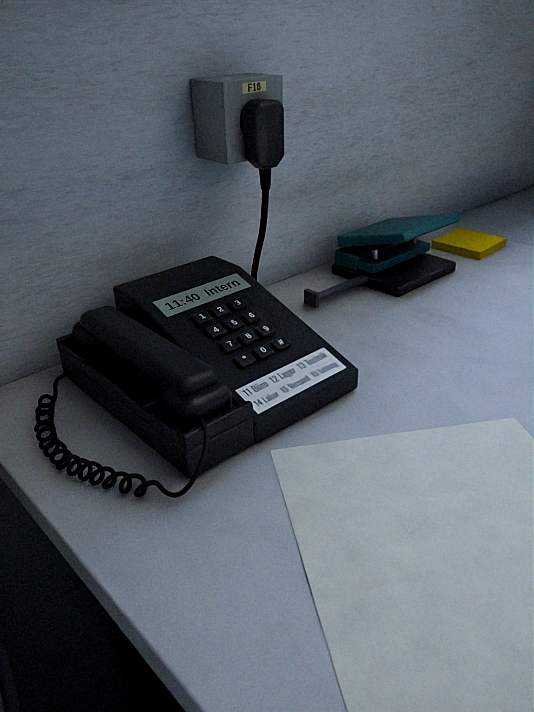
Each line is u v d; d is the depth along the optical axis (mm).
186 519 433
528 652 337
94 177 585
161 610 368
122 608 370
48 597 733
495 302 725
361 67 764
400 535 413
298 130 732
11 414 551
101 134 574
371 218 882
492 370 594
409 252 796
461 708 312
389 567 390
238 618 362
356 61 755
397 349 634
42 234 571
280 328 581
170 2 573
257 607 368
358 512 433
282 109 604
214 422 458
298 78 705
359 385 577
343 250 792
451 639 346
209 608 368
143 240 645
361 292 760
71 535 422
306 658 339
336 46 725
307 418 534
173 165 637
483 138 1000
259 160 608
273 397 515
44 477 475
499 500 439
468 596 369
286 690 323
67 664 795
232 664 337
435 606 364
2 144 520
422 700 316
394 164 874
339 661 336
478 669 330
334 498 446
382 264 766
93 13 531
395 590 375
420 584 378
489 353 622
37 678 769
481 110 968
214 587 382
